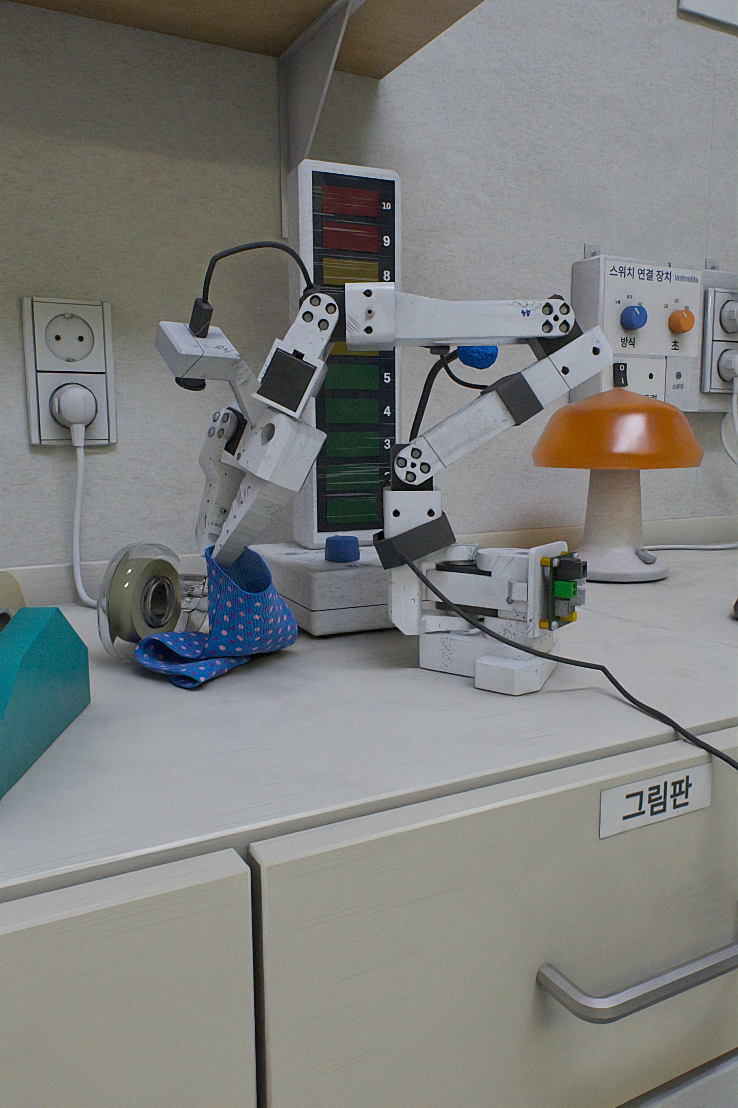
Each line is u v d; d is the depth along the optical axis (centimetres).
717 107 106.1
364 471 71.6
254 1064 31.1
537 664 48.2
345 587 60.9
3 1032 26.6
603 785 37.6
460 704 46.2
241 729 42.5
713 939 42.4
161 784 35.9
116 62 73.2
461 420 49.5
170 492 79.8
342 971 32.3
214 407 80.8
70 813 33.2
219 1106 30.5
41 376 72.5
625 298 96.3
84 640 61.4
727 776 41.5
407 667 53.6
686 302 100.7
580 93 96.2
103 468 76.7
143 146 75.0
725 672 52.0
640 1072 41.0
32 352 72.0
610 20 96.9
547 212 96.0
